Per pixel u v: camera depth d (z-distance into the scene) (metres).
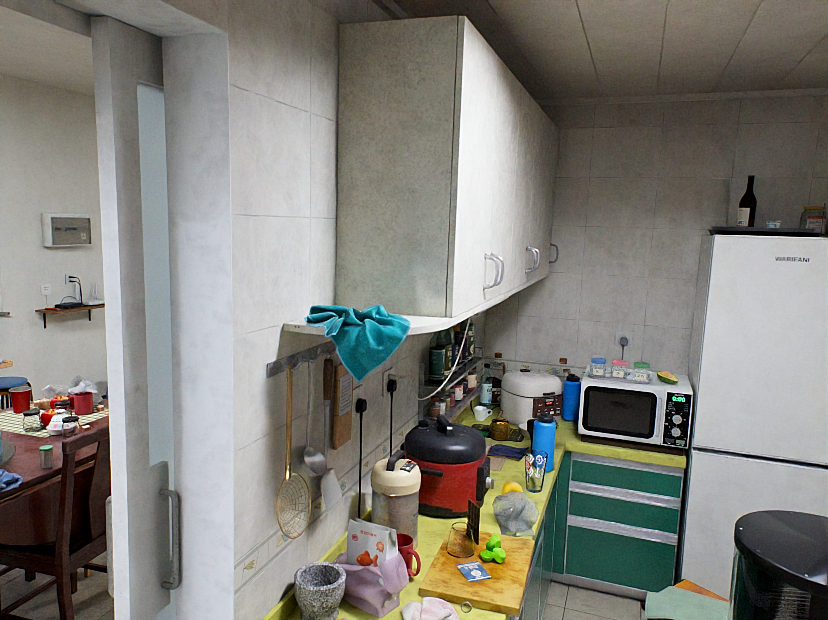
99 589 3.019
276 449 1.537
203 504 1.406
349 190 1.716
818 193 3.026
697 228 3.212
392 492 1.893
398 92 1.635
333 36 1.645
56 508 2.462
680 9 1.935
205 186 1.298
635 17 2.015
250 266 1.371
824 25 2.067
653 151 3.232
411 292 1.695
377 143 1.672
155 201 1.359
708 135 3.143
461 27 1.564
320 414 1.744
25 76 4.790
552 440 2.594
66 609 2.456
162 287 1.399
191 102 1.283
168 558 1.471
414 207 1.661
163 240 1.391
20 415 3.107
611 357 3.431
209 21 1.188
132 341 1.305
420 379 2.540
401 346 2.322
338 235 1.744
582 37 2.238
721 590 2.758
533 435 2.625
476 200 1.810
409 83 1.623
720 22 2.050
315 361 1.586
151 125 1.333
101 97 1.217
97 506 2.595
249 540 1.458
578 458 3.019
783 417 2.590
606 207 3.340
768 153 3.071
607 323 3.415
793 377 2.560
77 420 2.818
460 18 1.562
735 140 3.108
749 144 3.091
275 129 1.422
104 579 3.100
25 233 4.984
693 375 2.943
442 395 2.623
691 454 2.768
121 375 1.291
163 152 1.371
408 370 2.417
